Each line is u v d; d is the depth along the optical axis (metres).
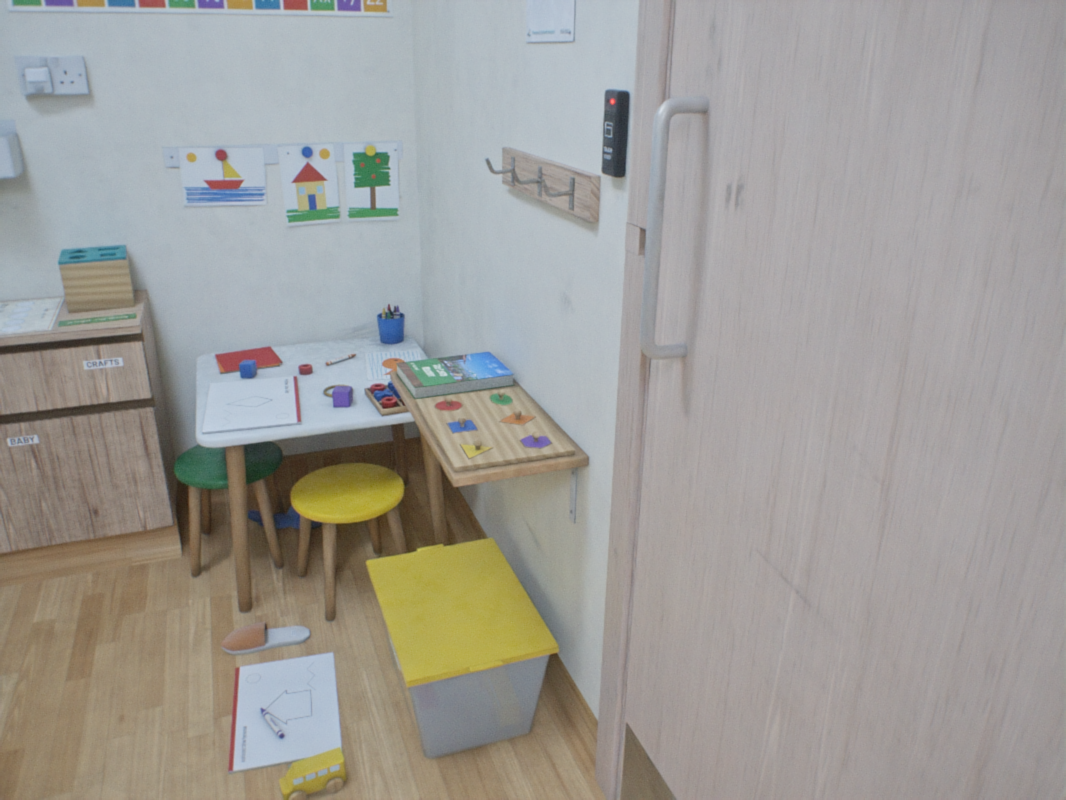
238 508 1.908
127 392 1.991
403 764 1.580
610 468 1.342
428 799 1.506
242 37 2.082
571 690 1.644
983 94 0.613
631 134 1.137
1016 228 0.602
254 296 2.325
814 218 0.808
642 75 1.065
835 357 0.805
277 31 2.104
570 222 1.372
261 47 2.105
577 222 1.346
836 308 0.795
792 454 0.887
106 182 2.095
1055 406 0.590
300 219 2.288
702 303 1.020
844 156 0.759
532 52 1.437
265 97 2.151
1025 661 0.639
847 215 0.765
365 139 2.275
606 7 1.159
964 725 0.705
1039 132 0.575
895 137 0.699
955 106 0.638
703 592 1.105
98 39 1.978
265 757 1.583
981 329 0.642
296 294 2.364
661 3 1.000
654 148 0.956
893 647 0.776
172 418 2.370
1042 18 0.562
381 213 2.358
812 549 0.875
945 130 0.650
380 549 2.233
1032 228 0.590
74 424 1.975
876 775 0.820
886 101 0.703
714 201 0.968
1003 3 0.588
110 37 1.985
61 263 1.966
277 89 2.153
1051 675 0.619
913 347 0.710
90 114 2.029
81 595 2.055
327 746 1.611
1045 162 0.574
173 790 1.515
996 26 0.596
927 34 0.654
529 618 1.625
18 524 2.014
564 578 1.612
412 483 2.615
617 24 1.135
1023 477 0.622
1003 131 0.602
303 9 2.104
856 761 0.847
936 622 0.722
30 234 2.078
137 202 2.136
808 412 0.854
